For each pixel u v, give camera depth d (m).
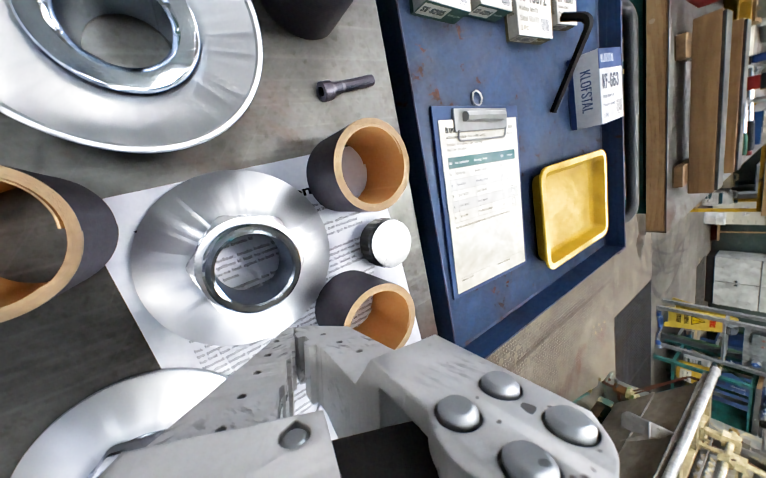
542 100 0.432
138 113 0.124
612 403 2.694
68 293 0.141
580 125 0.473
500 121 0.370
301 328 0.100
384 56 0.227
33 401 0.137
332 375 0.075
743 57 0.706
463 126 0.334
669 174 0.658
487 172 0.368
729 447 1.835
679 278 4.112
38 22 0.106
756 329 2.962
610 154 0.545
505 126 0.377
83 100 0.115
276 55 0.184
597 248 0.581
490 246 0.384
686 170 0.669
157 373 0.160
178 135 0.129
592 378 2.674
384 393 0.052
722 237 5.024
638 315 3.274
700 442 1.950
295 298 0.193
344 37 0.208
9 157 0.127
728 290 4.889
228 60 0.140
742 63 0.710
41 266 0.135
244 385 0.064
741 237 4.844
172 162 0.159
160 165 0.156
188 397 0.164
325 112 0.205
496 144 0.373
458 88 0.335
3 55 0.103
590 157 0.479
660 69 0.611
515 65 0.390
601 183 0.521
